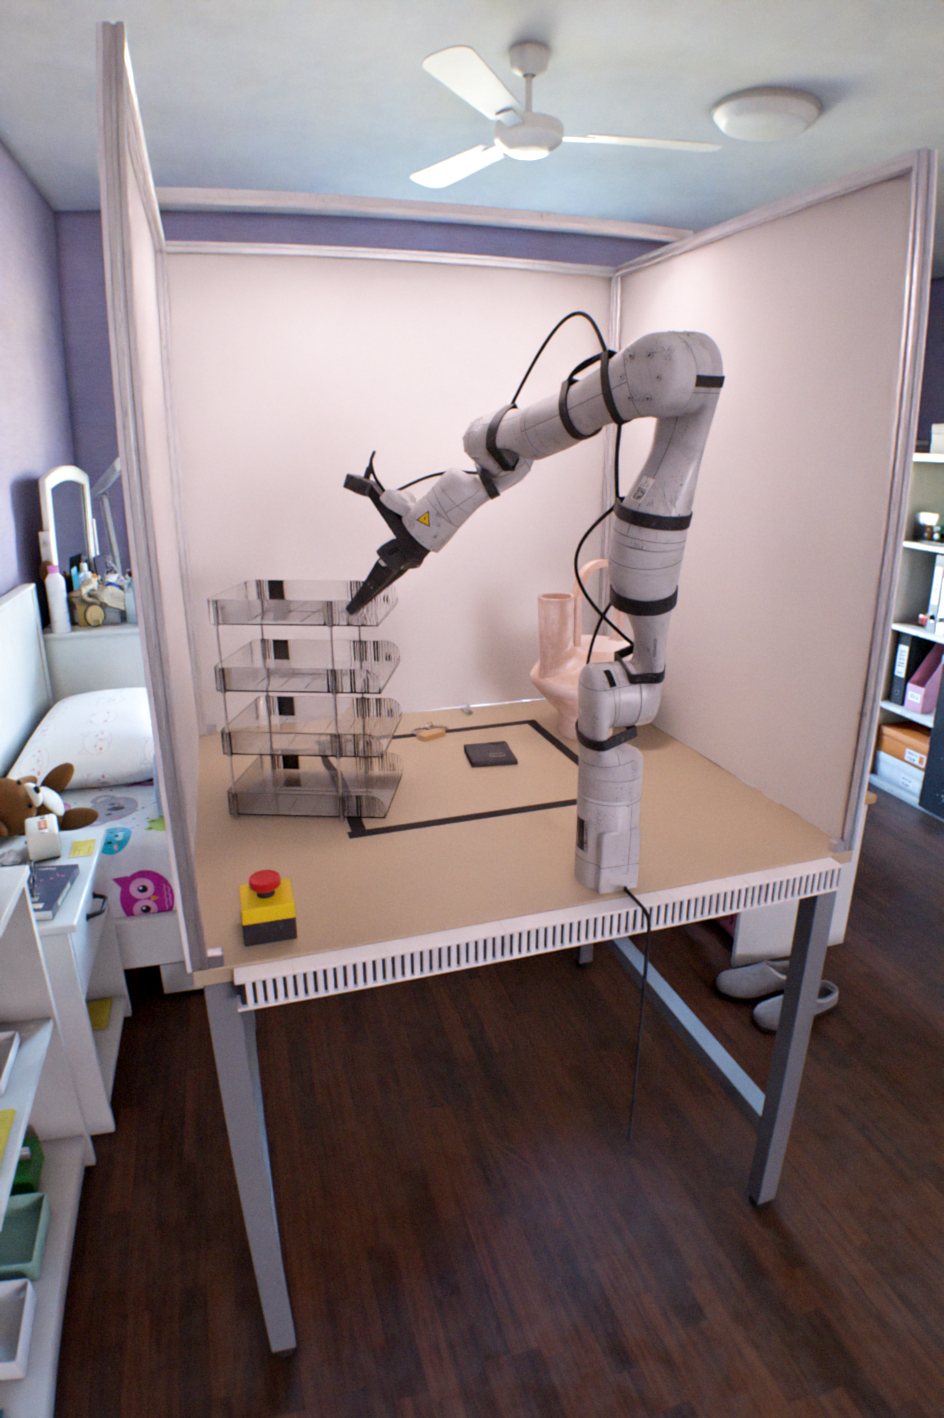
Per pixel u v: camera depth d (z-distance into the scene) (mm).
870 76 2184
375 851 1265
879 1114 1737
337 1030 2039
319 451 1703
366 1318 1306
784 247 1263
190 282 1528
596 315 1803
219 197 1233
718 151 2932
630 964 1966
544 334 1780
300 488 1713
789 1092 1419
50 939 1523
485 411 1790
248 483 1677
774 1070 1429
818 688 1313
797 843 1289
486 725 1849
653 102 2506
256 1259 1146
